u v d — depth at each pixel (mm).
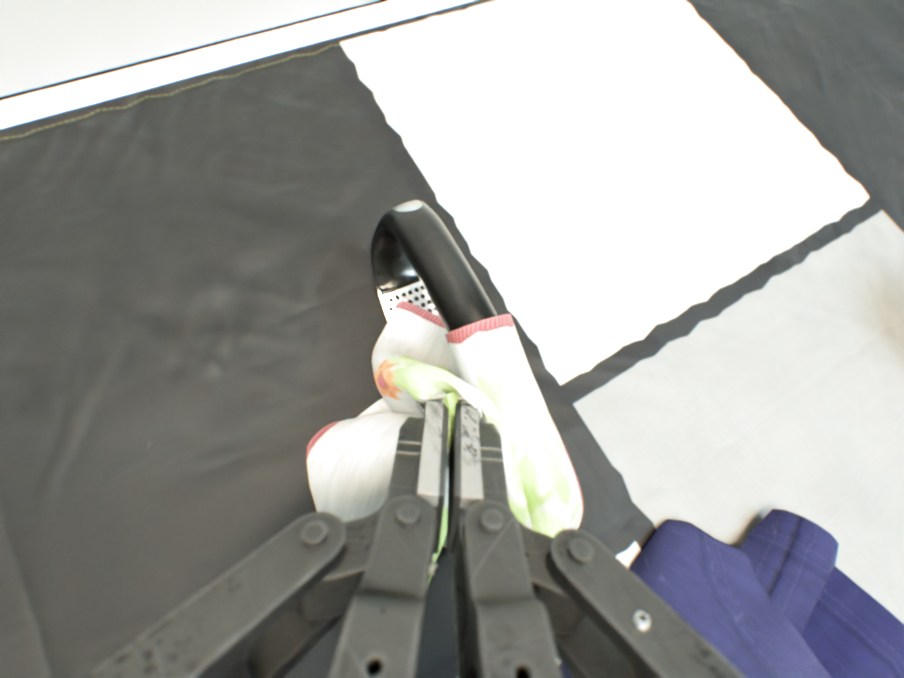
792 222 244
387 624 69
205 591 76
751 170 253
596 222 226
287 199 206
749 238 236
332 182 213
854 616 160
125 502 157
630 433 190
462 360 140
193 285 187
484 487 108
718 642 149
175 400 170
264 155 213
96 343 174
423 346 186
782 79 283
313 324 188
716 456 192
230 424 170
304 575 80
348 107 229
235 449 167
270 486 165
